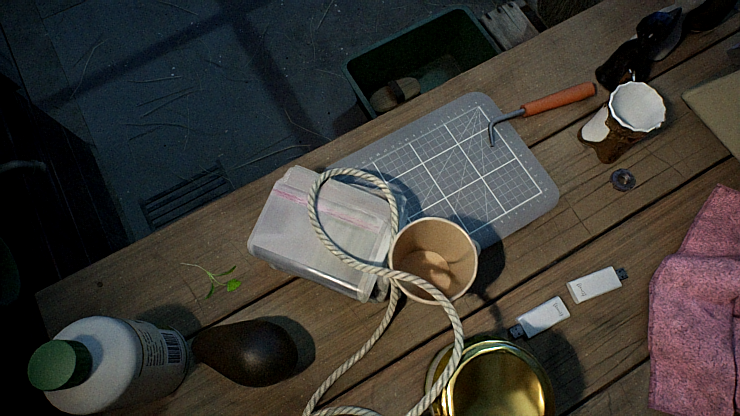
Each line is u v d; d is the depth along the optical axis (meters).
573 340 0.476
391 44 1.442
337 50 1.652
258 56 1.645
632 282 0.495
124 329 0.371
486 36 1.429
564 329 0.480
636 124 0.523
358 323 0.483
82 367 0.331
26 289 0.819
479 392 0.348
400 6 1.711
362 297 0.426
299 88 1.604
